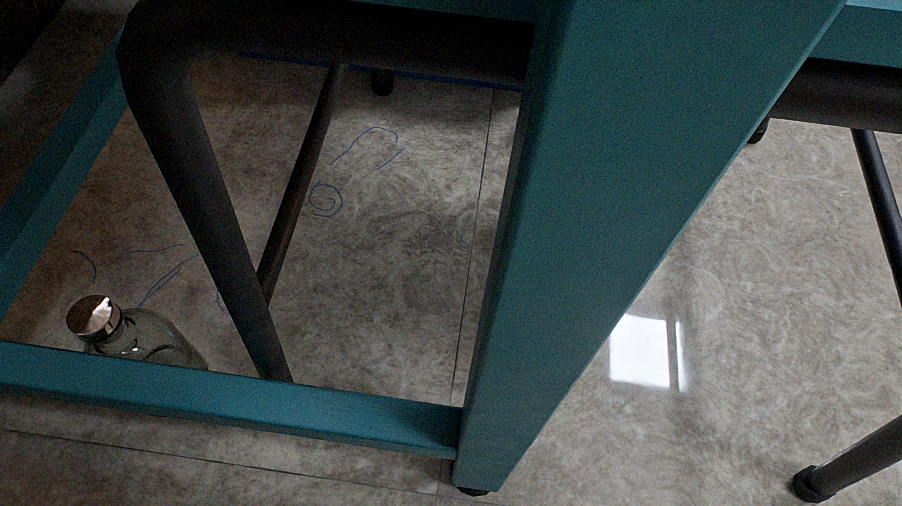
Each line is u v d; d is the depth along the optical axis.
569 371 0.208
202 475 0.486
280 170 0.653
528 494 0.489
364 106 0.708
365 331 0.558
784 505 0.493
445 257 0.604
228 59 0.740
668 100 0.095
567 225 0.130
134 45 0.172
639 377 0.546
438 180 0.655
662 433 0.520
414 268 0.596
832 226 0.644
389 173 0.657
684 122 0.099
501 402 0.252
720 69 0.089
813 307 0.591
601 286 0.152
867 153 0.425
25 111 0.682
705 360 0.557
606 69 0.091
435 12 0.155
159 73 0.179
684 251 0.620
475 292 0.585
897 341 0.576
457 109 0.712
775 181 0.674
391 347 0.551
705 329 0.574
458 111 0.710
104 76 0.531
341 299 0.575
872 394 0.546
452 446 0.376
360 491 0.485
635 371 0.549
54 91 0.700
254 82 0.722
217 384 0.390
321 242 0.607
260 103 0.704
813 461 0.513
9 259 0.435
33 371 0.390
